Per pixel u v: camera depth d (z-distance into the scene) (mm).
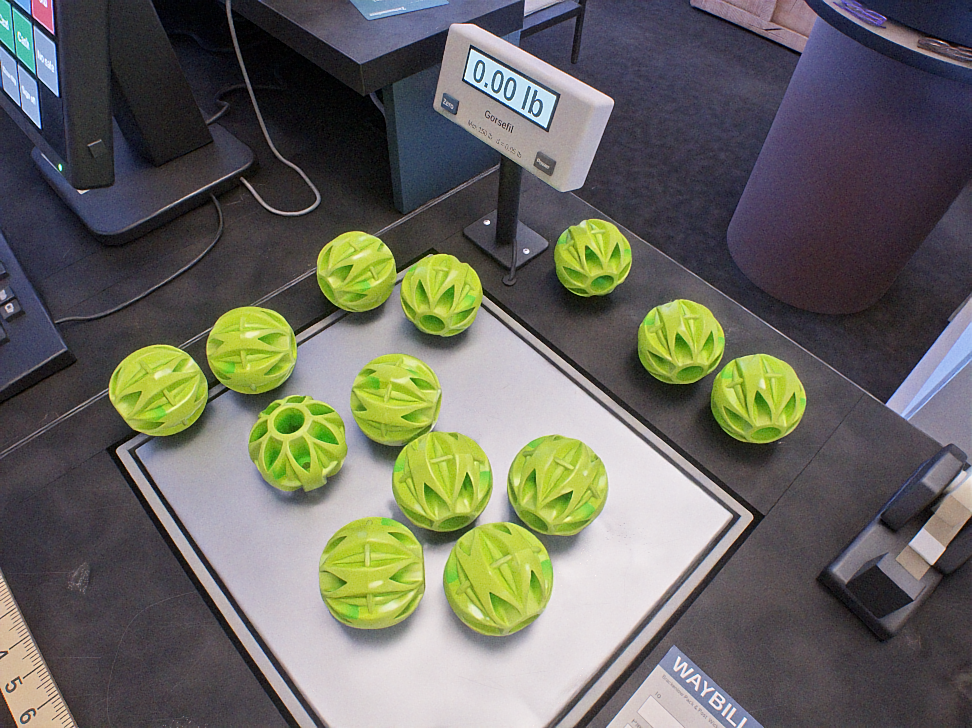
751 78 2728
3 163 731
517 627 413
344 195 707
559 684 418
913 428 547
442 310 542
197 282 623
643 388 564
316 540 472
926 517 473
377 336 589
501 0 607
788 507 499
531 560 397
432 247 662
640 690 416
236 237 662
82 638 423
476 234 666
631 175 2275
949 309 1940
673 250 2048
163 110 658
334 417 473
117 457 526
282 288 622
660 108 2548
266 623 435
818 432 542
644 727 403
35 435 515
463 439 452
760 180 1829
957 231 2169
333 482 501
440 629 437
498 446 525
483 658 427
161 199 663
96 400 538
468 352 581
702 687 418
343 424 491
